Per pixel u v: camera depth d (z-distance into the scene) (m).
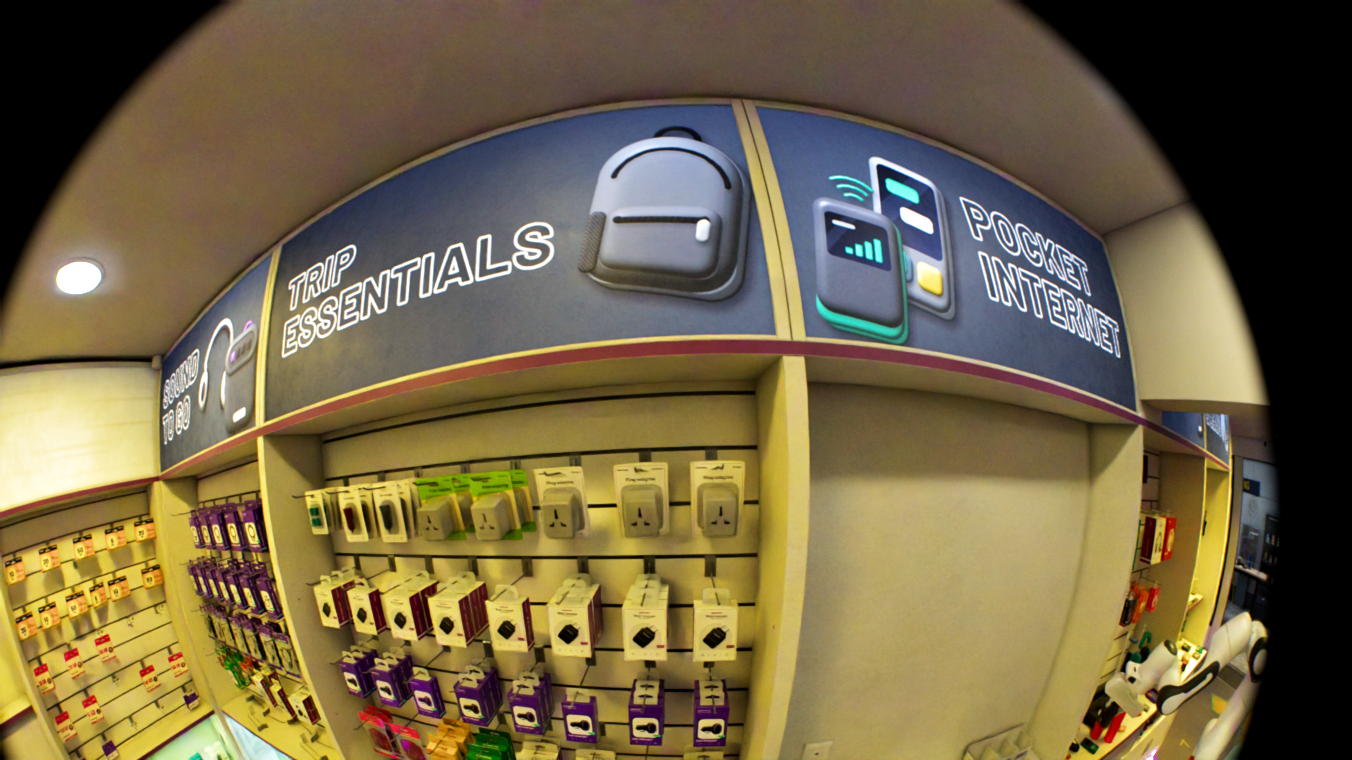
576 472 0.700
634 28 0.256
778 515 0.624
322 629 0.905
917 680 0.796
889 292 0.472
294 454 0.819
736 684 0.867
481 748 0.867
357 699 1.003
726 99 0.418
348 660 0.891
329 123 0.309
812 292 0.498
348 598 0.883
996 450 0.658
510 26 0.225
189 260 0.427
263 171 0.332
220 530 0.914
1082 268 0.310
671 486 0.804
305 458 0.862
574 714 0.772
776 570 0.641
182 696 0.978
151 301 0.440
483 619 0.867
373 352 0.623
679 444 0.786
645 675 0.833
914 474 0.714
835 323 0.503
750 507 0.788
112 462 0.599
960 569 0.729
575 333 0.567
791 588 0.586
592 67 0.354
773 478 0.649
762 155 0.445
